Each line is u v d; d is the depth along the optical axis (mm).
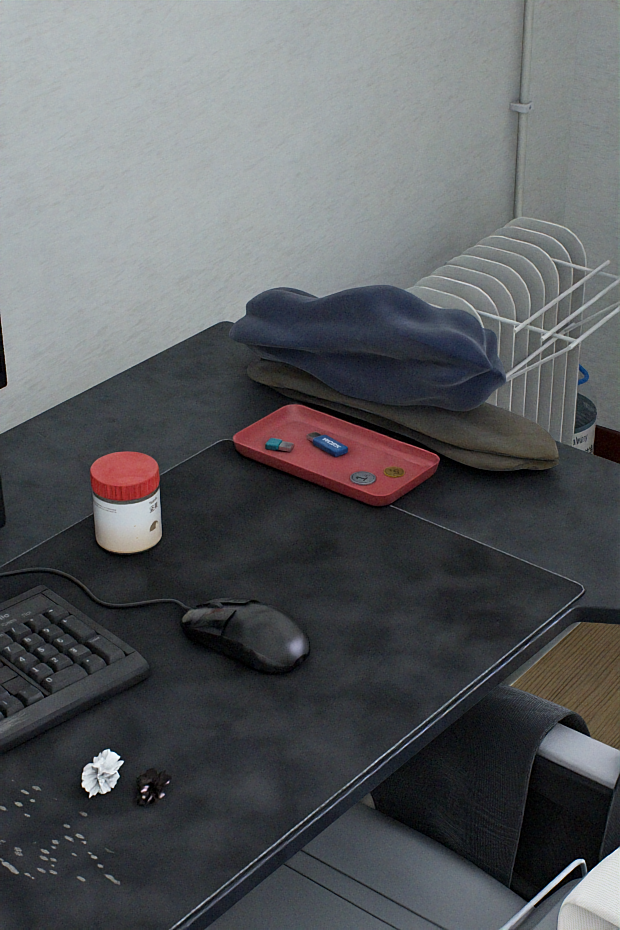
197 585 1613
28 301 2023
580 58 2963
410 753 1435
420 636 1545
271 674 1500
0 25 1864
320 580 1619
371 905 1686
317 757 1409
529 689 2711
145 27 2054
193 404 1908
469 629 1553
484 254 2561
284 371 1922
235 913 1675
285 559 1648
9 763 1405
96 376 2164
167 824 1344
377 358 1824
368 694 1476
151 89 2094
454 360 1734
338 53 2392
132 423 1874
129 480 1623
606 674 2742
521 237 2612
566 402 2741
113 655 1488
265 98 2285
